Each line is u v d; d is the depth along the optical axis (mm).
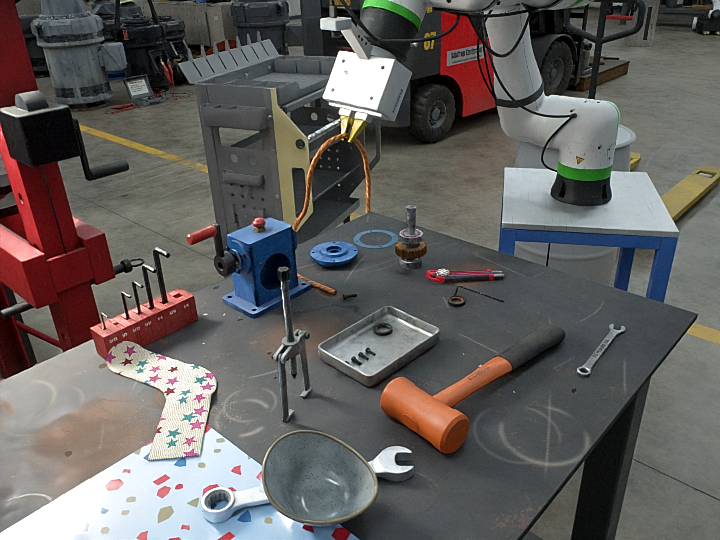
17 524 723
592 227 1495
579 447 801
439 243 1352
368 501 687
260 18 8035
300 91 2279
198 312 1131
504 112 1634
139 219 3839
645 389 1120
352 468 731
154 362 993
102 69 6493
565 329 1041
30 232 1388
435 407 802
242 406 896
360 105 1042
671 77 6973
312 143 2628
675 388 2249
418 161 4651
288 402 900
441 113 5034
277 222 1145
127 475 784
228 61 2501
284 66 2696
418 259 1258
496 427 839
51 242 1381
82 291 1470
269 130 2222
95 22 6274
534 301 1124
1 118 1216
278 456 708
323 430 846
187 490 759
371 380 915
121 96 7108
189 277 3139
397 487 753
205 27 8761
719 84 6578
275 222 1145
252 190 2376
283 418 857
